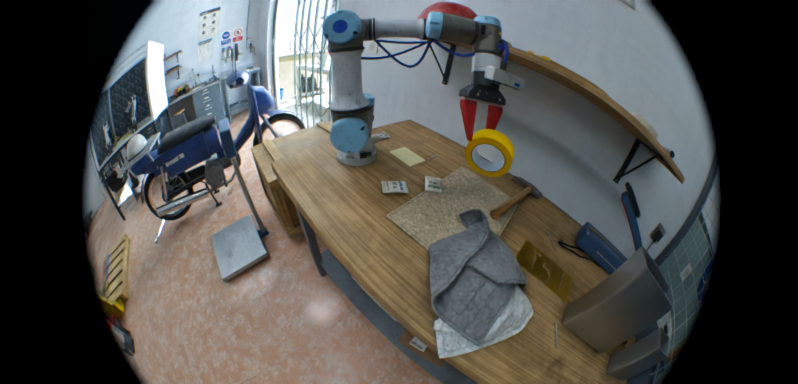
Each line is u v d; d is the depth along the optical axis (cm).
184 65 130.9
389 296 33.5
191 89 161.9
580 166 51.9
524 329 29.9
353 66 33.9
